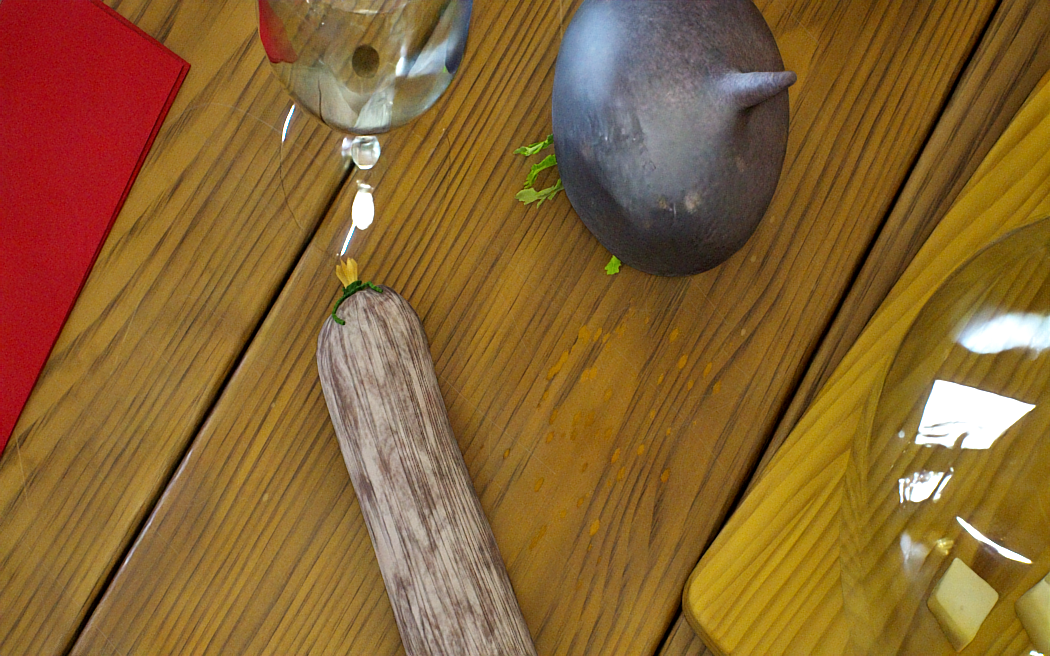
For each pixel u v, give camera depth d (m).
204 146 0.940
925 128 0.965
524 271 0.939
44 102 0.935
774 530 0.903
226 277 0.930
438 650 0.866
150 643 0.898
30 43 0.940
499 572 0.879
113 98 0.938
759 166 0.884
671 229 0.878
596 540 0.919
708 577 0.897
